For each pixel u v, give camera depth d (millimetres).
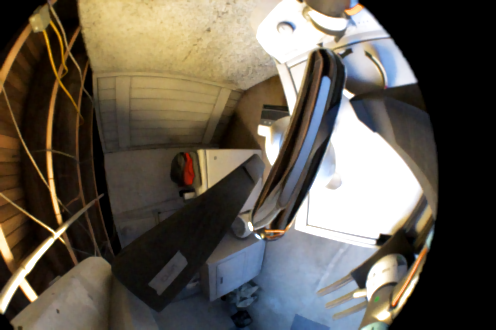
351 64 122
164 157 1988
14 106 167
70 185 727
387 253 84
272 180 52
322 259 937
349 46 94
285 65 300
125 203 1788
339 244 795
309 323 815
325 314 684
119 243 1777
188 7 397
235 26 566
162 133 1775
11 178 221
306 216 340
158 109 1477
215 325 1995
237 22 525
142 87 1191
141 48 728
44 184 378
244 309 2109
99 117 1207
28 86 219
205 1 354
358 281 137
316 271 974
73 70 583
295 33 178
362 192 184
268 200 52
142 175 1869
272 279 1539
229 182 57
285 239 1389
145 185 1901
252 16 205
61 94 585
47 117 346
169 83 1269
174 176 1450
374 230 144
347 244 718
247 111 1694
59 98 584
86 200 1097
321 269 924
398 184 88
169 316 1993
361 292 99
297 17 125
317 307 822
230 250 1439
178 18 490
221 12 446
